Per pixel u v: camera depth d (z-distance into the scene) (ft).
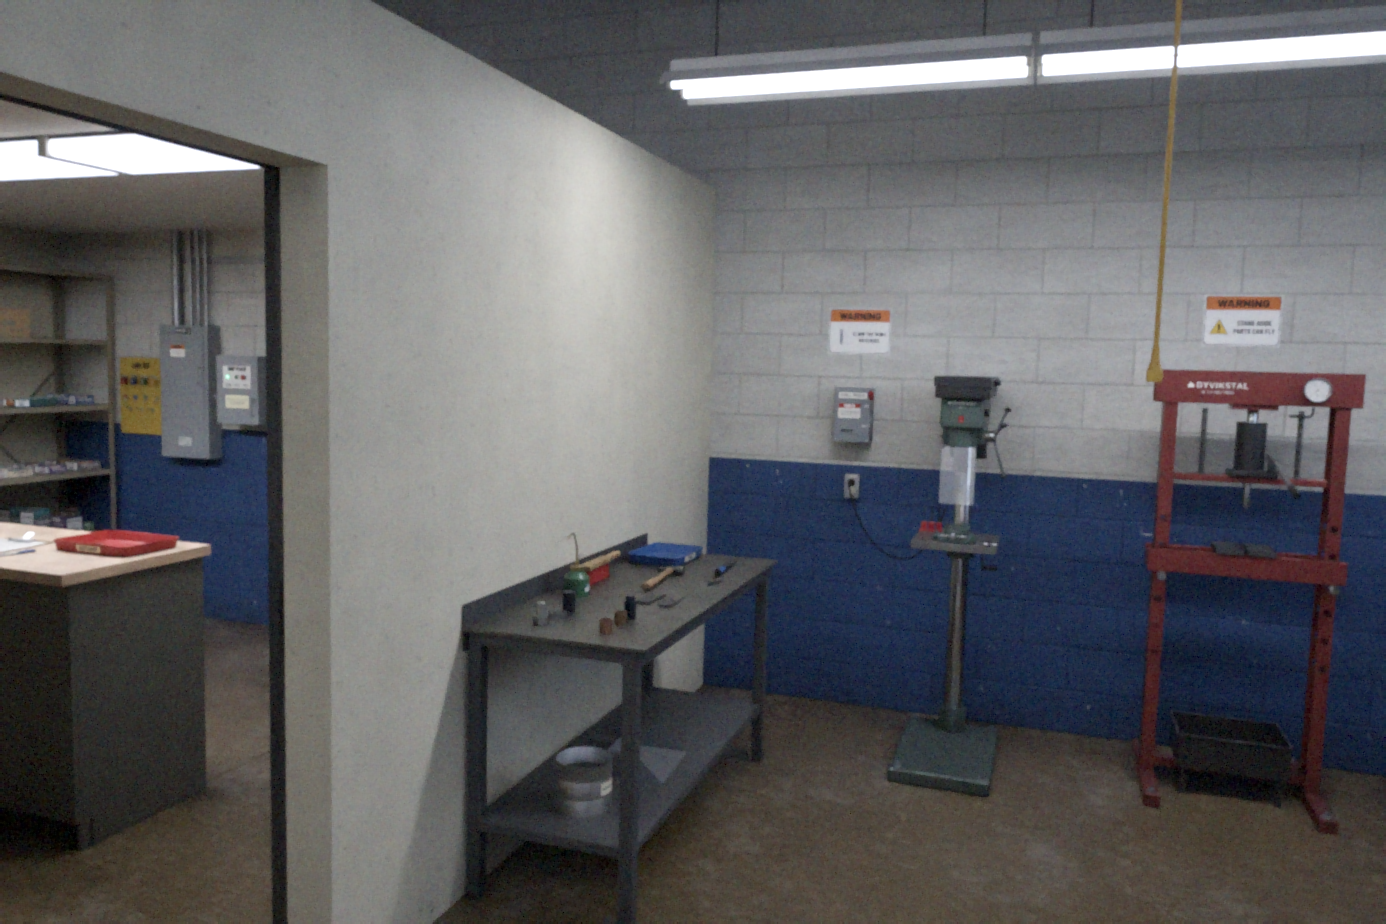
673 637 10.589
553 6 17.714
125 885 10.611
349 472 8.495
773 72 11.127
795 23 16.363
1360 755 14.529
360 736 8.828
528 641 10.102
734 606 17.468
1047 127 15.250
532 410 11.421
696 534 17.017
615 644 9.787
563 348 12.055
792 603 17.124
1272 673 14.819
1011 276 15.580
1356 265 14.086
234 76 7.095
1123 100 14.884
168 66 6.573
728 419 17.245
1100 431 15.333
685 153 17.134
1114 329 15.160
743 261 16.947
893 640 16.609
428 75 9.230
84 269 21.710
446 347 9.743
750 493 17.218
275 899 8.834
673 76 11.555
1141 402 15.116
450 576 10.029
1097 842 12.163
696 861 11.442
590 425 12.877
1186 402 13.472
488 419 10.541
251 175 14.004
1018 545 15.850
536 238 11.290
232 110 7.095
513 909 10.345
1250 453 13.306
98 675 11.384
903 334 16.180
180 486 21.301
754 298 16.934
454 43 18.401
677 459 15.950
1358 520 14.313
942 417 14.001
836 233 16.405
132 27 6.306
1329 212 14.143
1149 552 13.721
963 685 16.294
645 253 14.265
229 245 20.404
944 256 15.882
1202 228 14.674
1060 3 15.061
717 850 11.714
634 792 9.862
